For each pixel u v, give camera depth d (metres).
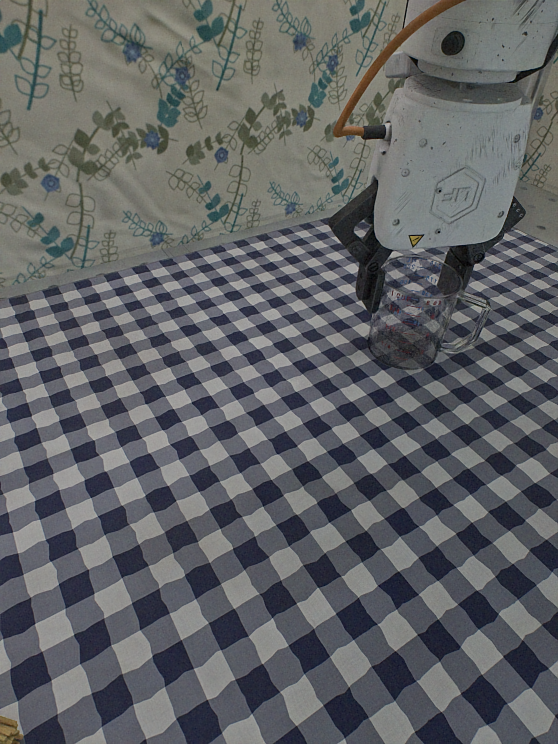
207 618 0.279
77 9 0.423
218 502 0.335
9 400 0.399
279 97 0.565
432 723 0.245
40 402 0.399
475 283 0.562
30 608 0.279
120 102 0.481
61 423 0.383
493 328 0.498
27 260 0.520
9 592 0.285
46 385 0.414
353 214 0.367
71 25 0.427
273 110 0.571
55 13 0.417
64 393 0.407
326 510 0.334
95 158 0.498
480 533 0.325
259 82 0.543
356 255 0.389
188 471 0.353
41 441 0.369
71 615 0.277
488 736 0.242
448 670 0.263
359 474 0.357
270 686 0.255
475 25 0.270
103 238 0.550
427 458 0.370
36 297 0.510
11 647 0.264
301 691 0.253
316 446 0.375
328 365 0.446
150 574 0.296
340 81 0.595
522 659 0.269
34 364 0.433
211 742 0.236
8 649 0.263
